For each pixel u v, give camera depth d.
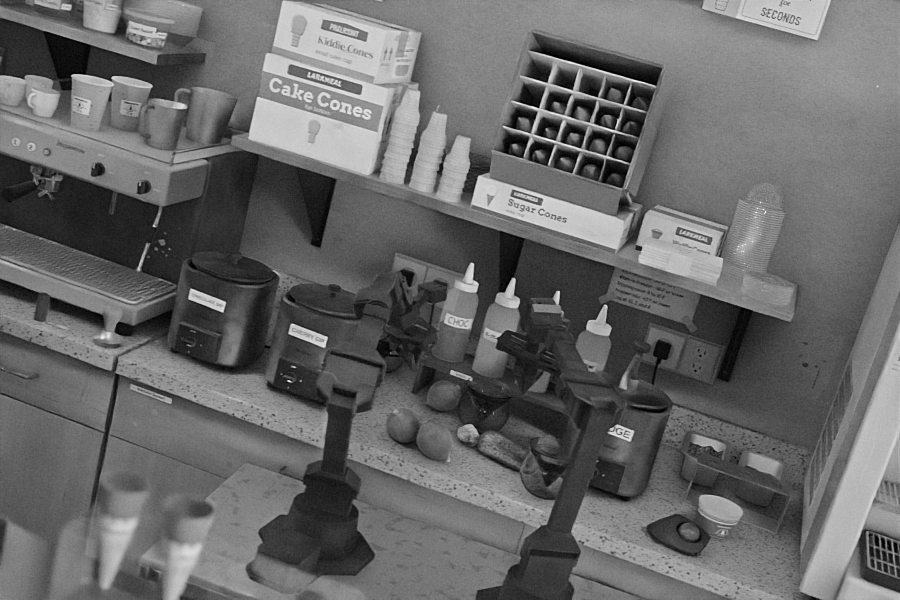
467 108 3.041
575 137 2.739
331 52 2.826
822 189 2.845
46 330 2.751
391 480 2.611
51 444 2.837
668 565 2.451
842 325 2.895
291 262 3.260
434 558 2.432
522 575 2.244
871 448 2.272
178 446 2.742
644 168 2.742
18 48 3.358
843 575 2.339
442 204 2.795
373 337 2.192
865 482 2.288
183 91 3.003
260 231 3.267
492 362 2.897
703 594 2.468
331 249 3.220
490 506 2.533
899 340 2.219
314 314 2.668
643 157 2.702
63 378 2.791
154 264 2.984
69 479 2.843
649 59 2.894
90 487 2.831
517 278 3.094
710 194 2.918
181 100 3.253
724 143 2.885
